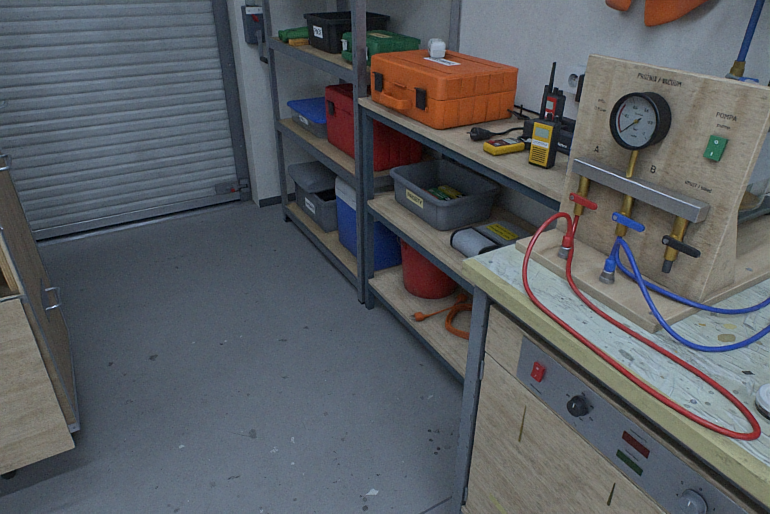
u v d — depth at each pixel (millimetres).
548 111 1431
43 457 1422
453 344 1863
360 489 1546
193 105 2894
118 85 2673
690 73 734
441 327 1945
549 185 1201
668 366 714
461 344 1863
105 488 1545
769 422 627
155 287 2447
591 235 951
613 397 773
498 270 922
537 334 868
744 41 1143
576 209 938
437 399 1854
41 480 1568
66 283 2471
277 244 2806
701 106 730
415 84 1583
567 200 979
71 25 2472
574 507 905
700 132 740
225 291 2422
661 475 723
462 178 2018
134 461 1626
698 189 762
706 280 786
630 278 870
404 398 1857
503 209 1980
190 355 2044
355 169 2053
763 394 634
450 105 1524
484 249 1598
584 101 893
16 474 1585
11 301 1270
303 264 2632
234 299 2368
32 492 1534
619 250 906
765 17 1132
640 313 787
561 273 899
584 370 795
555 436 902
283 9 2772
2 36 2371
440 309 2042
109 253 2712
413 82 1590
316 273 2560
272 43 2506
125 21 2570
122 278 2511
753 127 680
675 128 769
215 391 1880
